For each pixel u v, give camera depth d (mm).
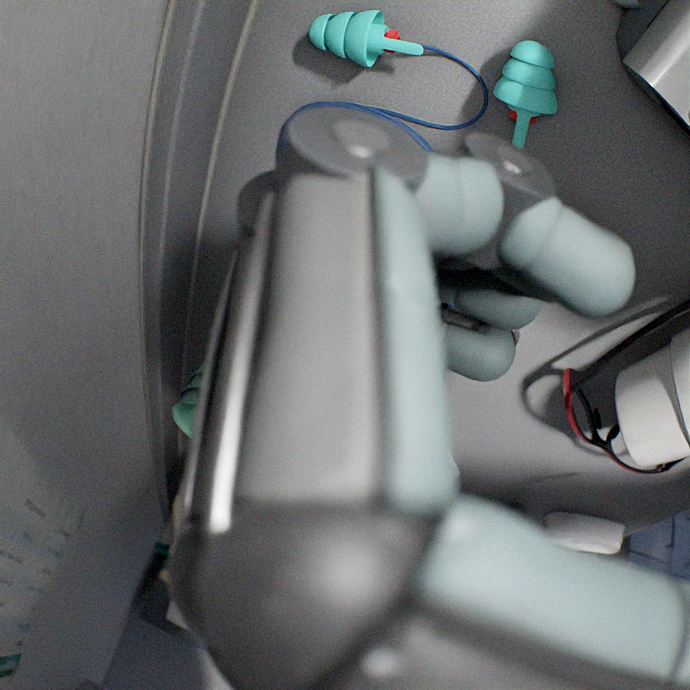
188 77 175
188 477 53
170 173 221
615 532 434
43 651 326
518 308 91
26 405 205
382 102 207
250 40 195
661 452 216
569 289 58
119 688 883
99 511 425
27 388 200
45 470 256
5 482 198
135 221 249
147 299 312
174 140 203
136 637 1006
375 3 165
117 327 298
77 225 187
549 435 361
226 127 243
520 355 306
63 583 360
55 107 123
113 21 119
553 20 142
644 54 91
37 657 306
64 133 139
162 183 226
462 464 437
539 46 142
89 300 238
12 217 134
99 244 219
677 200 180
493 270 80
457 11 156
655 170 175
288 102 221
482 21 156
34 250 160
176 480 785
